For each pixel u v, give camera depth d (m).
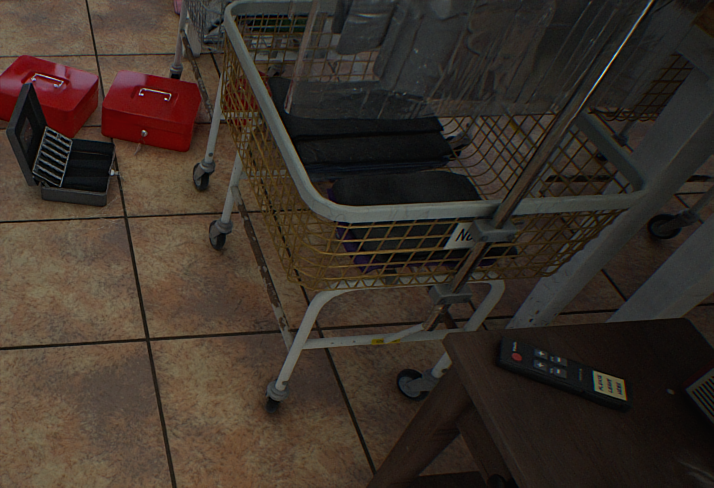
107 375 1.574
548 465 0.845
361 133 1.342
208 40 2.580
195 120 2.114
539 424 0.883
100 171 2.053
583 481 0.833
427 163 1.355
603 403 0.903
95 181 1.983
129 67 2.448
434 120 1.382
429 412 1.072
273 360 1.625
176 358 1.615
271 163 2.123
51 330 1.652
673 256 1.246
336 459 1.461
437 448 1.114
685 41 1.132
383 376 1.610
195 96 2.154
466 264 1.055
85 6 2.731
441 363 1.438
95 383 1.558
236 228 1.921
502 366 0.936
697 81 1.155
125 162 2.091
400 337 1.276
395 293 1.788
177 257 1.835
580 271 1.441
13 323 1.660
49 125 2.135
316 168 1.334
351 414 1.540
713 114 1.138
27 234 1.865
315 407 1.545
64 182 2.000
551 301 1.516
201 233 1.901
